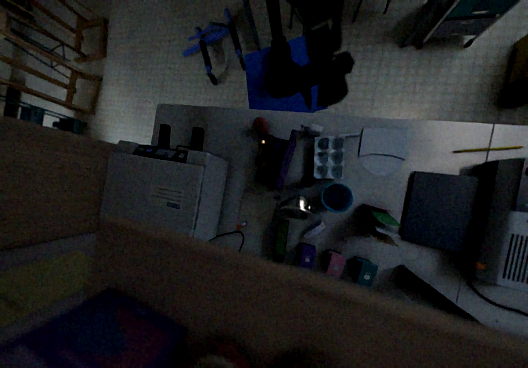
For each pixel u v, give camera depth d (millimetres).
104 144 575
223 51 1654
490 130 430
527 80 974
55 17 1844
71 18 2275
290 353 139
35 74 1774
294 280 140
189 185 456
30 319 265
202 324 161
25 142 414
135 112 1933
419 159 467
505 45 1107
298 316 138
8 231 413
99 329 146
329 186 487
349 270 506
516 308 409
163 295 174
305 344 136
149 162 494
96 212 589
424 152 465
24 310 275
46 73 2388
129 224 193
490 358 107
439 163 455
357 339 127
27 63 2515
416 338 117
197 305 163
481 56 1137
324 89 264
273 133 578
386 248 483
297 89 333
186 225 455
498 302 417
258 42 1450
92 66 2142
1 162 386
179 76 1784
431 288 446
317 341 134
